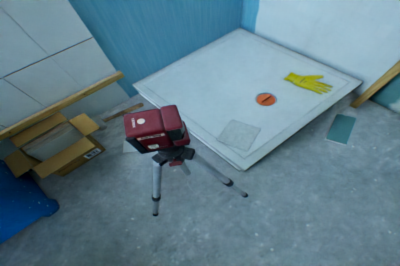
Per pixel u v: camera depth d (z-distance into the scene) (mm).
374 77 1134
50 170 970
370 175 1038
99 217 1040
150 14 1052
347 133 1151
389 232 909
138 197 1075
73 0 819
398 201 969
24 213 923
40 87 987
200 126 1127
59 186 1141
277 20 1283
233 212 1002
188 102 1224
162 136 418
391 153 1086
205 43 1452
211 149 1176
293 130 1064
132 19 1016
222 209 1013
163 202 1052
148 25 1091
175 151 523
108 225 1017
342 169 1065
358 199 987
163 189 1086
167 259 925
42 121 1102
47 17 802
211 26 1365
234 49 1426
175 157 550
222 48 1438
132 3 960
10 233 958
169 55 1335
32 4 748
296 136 1180
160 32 1166
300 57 1324
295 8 1154
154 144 442
